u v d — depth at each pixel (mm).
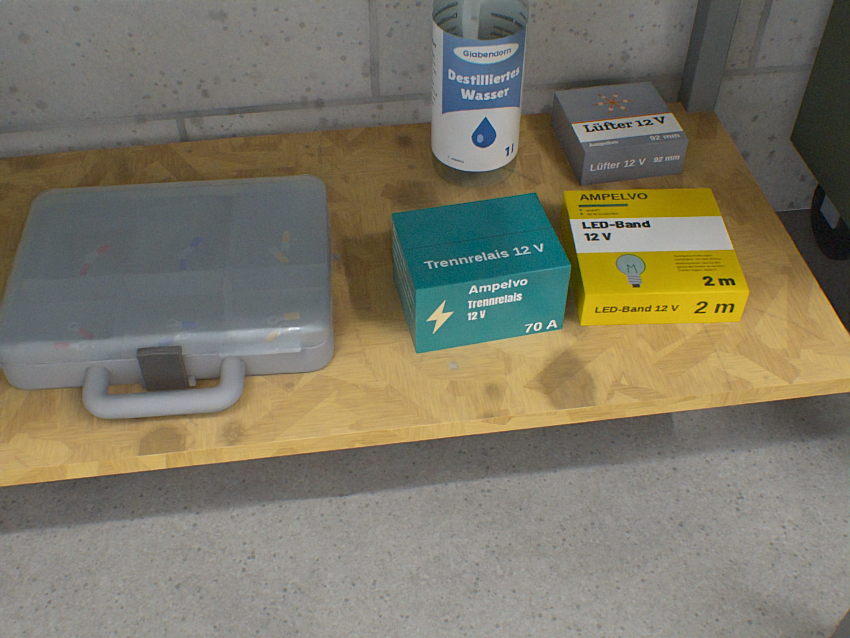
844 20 944
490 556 870
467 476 929
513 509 904
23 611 832
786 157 1140
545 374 756
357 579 854
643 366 762
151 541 880
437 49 826
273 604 838
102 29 912
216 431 718
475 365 762
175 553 872
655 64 1024
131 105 974
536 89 1026
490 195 907
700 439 959
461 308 745
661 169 920
